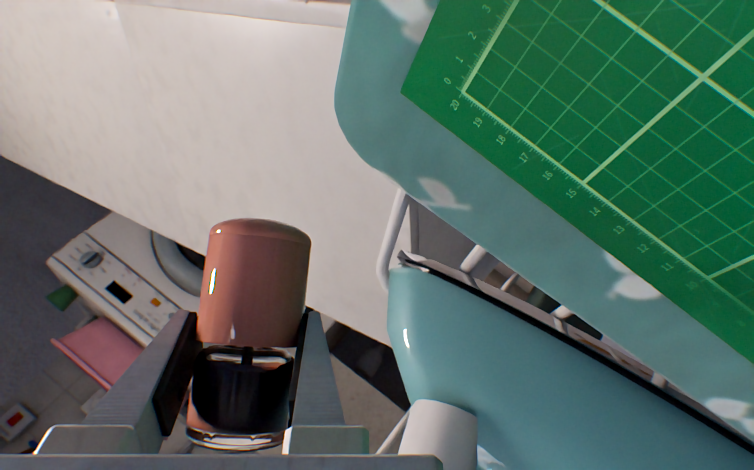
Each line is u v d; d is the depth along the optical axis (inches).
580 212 7.12
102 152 30.34
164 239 58.62
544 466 9.11
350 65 7.90
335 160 18.77
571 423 9.25
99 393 70.01
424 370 10.15
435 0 6.33
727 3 4.58
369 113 8.38
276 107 19.27
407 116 7.93
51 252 79.21
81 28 24.86
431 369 10.10
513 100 6.53
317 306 24.46
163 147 25.77
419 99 7.42
